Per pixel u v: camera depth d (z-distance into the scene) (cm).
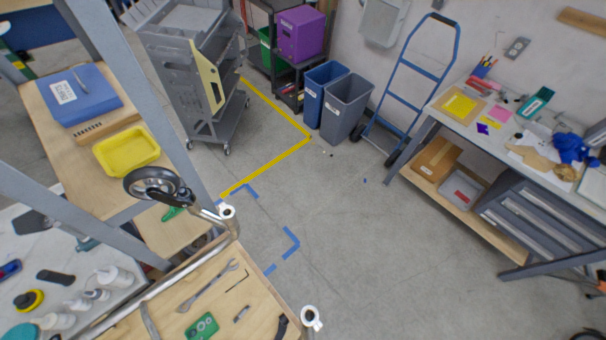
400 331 153.6
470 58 165.6
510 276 166.2
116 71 34.9
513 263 183.7
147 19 149.3
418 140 161.9
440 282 172.2
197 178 63.0
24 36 193.9
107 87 67.6
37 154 208.4
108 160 57.9
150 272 142.0
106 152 59.2
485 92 151.7
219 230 91.7
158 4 159.4
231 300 76.8
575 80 134.6
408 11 178.5
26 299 71.3
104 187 54.4
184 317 73.4
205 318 73.4
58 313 68.0
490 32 150.5
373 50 216.9
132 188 46.0
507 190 137.6
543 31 133.6
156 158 59.1
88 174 55.9
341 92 222.0
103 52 32.5
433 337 153.0
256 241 179.4
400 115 233.0
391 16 178.9
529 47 141.1
